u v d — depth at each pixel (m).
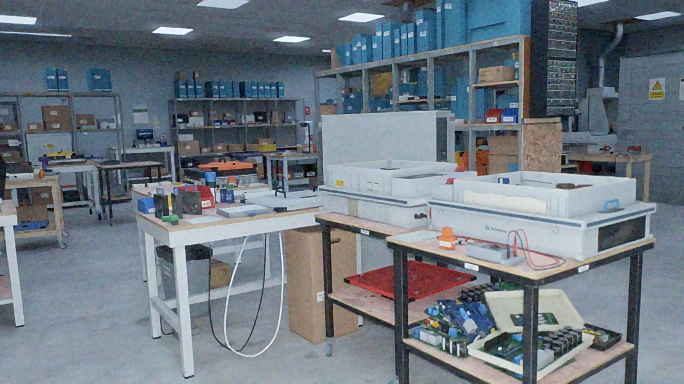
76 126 8.878
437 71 5.176
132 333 3.305
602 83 10.406
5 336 3.321
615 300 3.621
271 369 2.760
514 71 4.357
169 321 2.842
